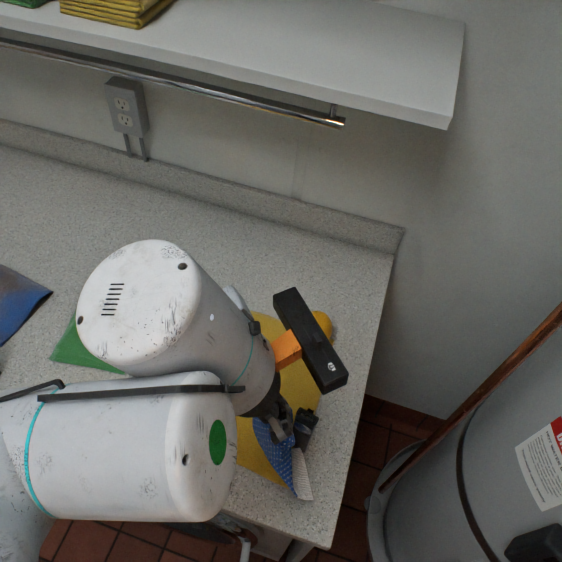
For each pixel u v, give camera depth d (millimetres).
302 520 754
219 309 352
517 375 921
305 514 760
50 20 629
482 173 894
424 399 1618
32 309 953
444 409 1627
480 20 698
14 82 1091
